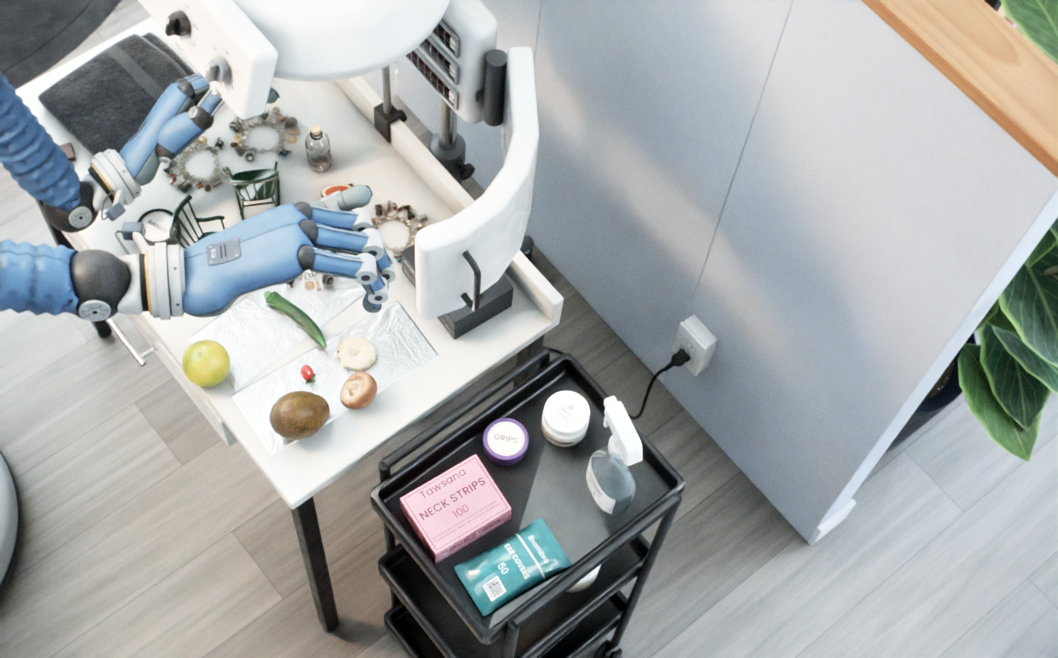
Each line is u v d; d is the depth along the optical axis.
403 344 2.255
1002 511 3.062
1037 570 3.009
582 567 2.033
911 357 2.283
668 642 2.891
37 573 2.871
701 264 2.676
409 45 1.897
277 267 1.643
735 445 3.015
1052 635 2.949
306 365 2.207
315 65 1.861
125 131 2.353
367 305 1.734
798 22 2.027
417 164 2.368
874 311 2.294
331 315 2.270
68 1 3.484
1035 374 2.486
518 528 2.128
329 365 2.231
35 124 2.091
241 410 2.189
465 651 2.366
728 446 3.047
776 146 2.250
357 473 3.008
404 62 3.279
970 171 1.912
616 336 3.188
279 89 2.453
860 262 2.246
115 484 2.963
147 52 2.423
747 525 3.012
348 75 1.883
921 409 2.836
